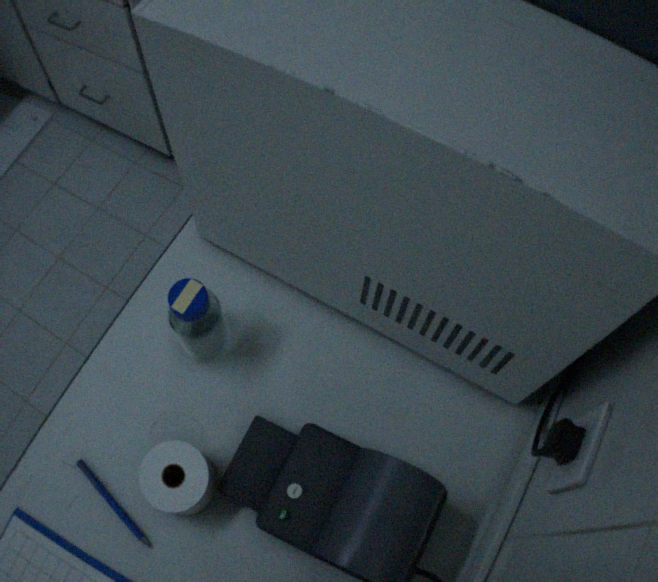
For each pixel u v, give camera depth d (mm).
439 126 414
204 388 734
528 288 499
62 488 672
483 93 430
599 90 440
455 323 627
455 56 445
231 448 704
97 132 1978
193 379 738
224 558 650
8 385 1594
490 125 417
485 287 535
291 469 625
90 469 684
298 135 489
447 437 720
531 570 497
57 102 1919
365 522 559
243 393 733
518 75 440
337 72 432
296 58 437
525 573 507
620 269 412
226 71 463
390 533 554
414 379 749
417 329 691
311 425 648
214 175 631
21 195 1861
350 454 634
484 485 696
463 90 430
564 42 461
